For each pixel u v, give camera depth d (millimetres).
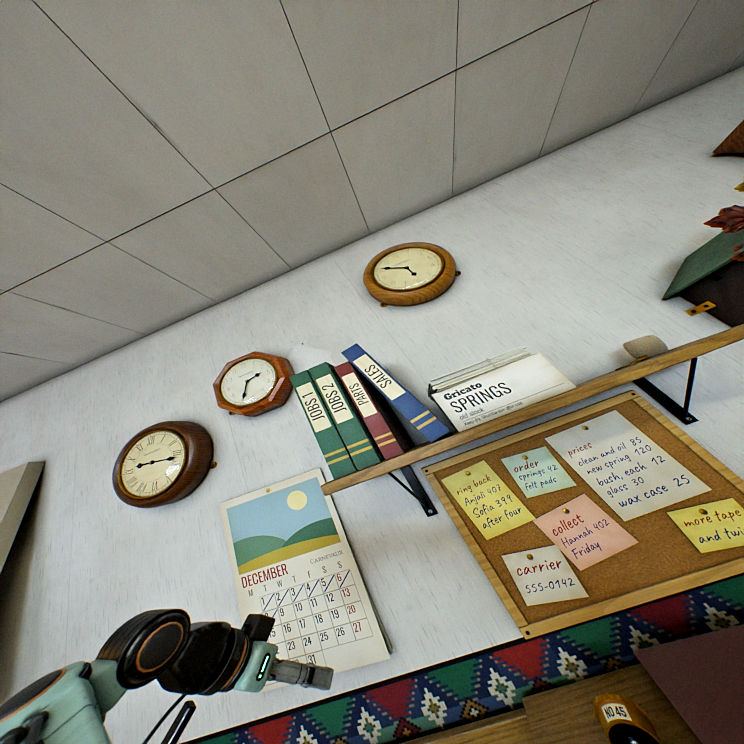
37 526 670
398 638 416
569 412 486
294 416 620
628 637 360
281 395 614
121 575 565
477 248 691
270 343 731
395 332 647
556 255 626
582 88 627
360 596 442
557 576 392
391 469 345
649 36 574
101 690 170
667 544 380
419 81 504
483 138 655
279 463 582
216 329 806
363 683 405
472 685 377
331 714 400
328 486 356
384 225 797
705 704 262
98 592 563
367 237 810
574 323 551
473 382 387
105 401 795
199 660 211
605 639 364
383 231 804
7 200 455
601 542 395
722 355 465
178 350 809
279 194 606
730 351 465
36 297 627
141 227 568
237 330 782
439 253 651
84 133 416
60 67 354
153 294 734
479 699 370
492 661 381
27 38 327
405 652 408
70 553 616
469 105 575
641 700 304
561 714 319
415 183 703
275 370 626
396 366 609
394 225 803
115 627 525
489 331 589
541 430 474
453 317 625
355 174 625
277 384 609
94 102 391
